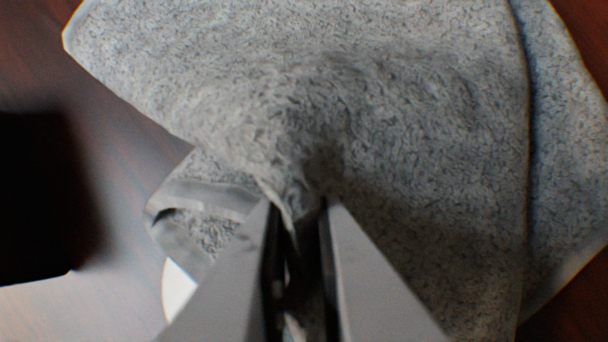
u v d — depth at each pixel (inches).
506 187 5.44
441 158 4.82
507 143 5.38
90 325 6.94
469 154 5.05
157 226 5.01
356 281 2.53
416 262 4.84
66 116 7.47
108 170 7.28
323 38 5.95
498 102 5.28
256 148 3.55
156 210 4.90
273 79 4.28
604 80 6.89
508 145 5.39
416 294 4.83
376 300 2.33
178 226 4.93
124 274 7.02
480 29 5.97
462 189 5.09
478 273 5.26
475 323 5.24
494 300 5.34
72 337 6.93
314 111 3.91
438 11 6.20
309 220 3.47
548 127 6.40
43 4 7.83
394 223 4.68
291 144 3.59
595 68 6.93
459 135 4.90
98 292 7.01
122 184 7.23
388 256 4.65
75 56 7.40
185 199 4.64
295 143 3.62
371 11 6.40
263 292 2.78
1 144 6.58
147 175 7.22
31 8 7.84
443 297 5.04
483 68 5.44
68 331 6.95
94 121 7.42
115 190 7.22
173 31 6.82
